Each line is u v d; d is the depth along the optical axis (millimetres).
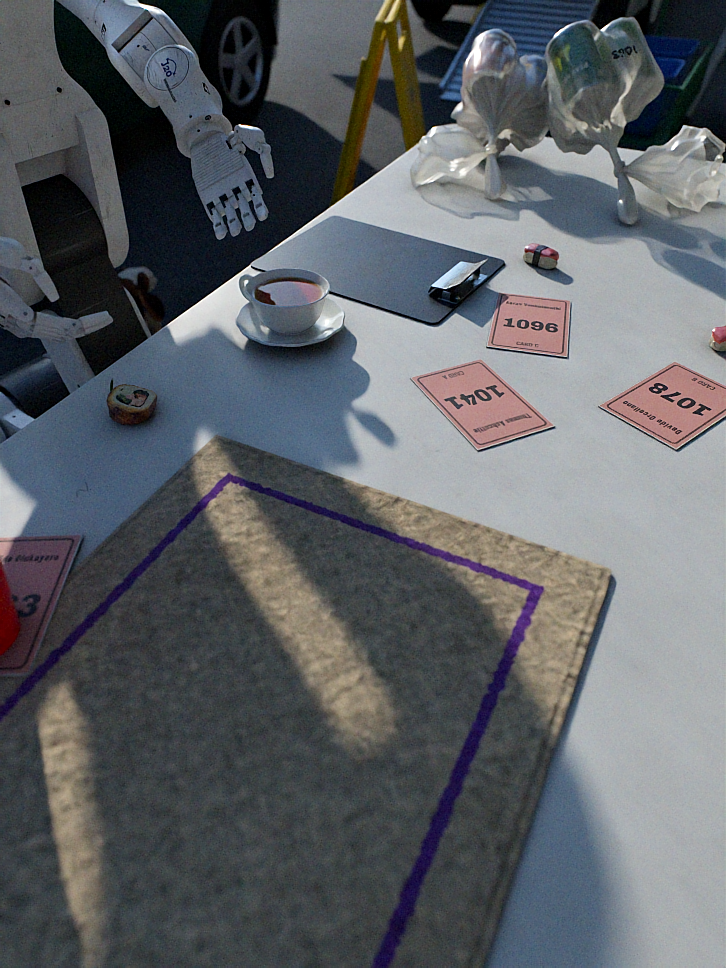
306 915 433
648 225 1207
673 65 2977
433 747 512
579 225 1205
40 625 584
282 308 870
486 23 4637
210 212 965
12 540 659
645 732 527
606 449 768
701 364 893
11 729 520
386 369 879
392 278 1051
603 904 443
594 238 1167
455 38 5731
